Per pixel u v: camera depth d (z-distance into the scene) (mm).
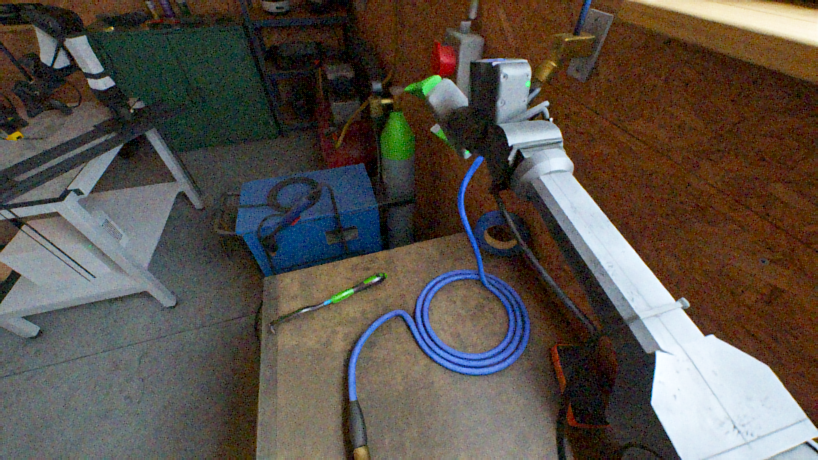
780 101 286
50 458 1156
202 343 1474
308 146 2741
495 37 693
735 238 340
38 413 1257
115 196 1862
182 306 1609
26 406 1274
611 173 475
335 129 1727
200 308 1603
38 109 1276
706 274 376
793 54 226
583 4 417
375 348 597
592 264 214
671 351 174
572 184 261
